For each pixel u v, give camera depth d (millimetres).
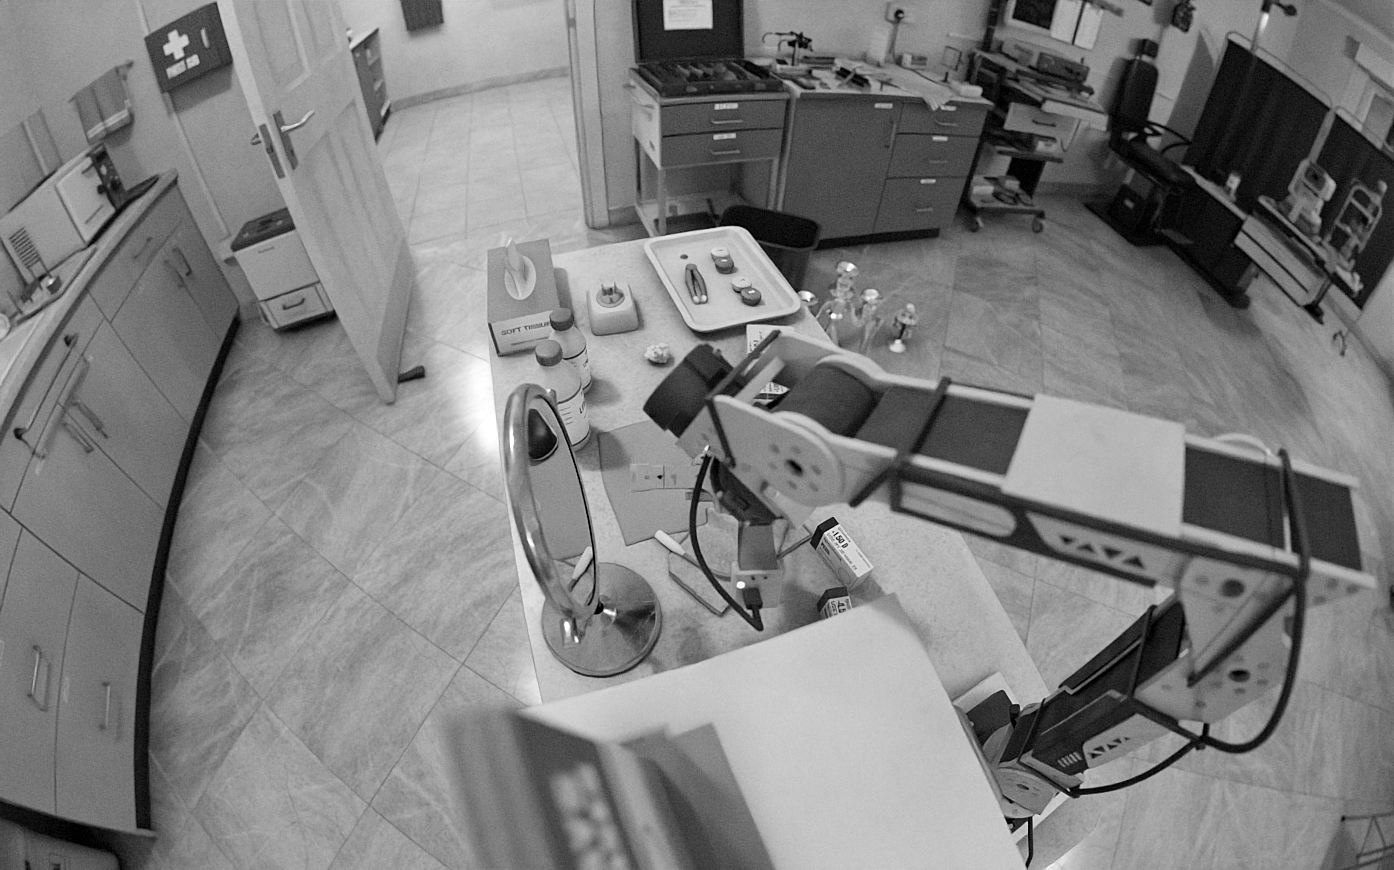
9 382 661
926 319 2112
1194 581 141
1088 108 1924
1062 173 3058
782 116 1791
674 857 167
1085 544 173
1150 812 880
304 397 1797
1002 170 2920
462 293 2183
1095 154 2980
